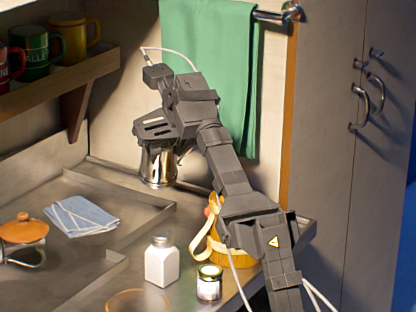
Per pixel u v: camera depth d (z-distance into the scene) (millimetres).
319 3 1860
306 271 2139
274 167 1936
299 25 1803
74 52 1917
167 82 1646
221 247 1727
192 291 1665
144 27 1987
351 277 2431
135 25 1997
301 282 1331
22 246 1721
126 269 1729
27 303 1618
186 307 1619
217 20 1787
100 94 2115
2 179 1923
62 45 1871
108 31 2041
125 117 2100
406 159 2609
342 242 2305
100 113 2135
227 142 1487
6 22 1859
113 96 2097
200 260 1755
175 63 1873
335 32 1963
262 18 1747
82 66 1882
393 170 2528
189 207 1958
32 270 1717
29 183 2002
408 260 3550
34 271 1715
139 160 2122
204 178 2042
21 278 1691
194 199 1991
